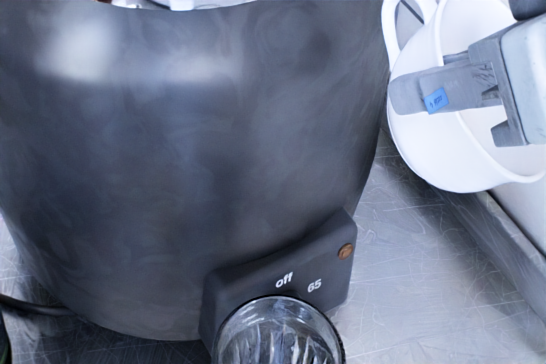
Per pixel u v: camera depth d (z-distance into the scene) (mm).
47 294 738
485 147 534
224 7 511
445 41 528
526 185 741
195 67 513
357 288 759
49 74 522
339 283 676
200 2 504
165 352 710
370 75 597
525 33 328
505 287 769
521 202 753
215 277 612
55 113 537
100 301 652
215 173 557
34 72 526
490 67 382
